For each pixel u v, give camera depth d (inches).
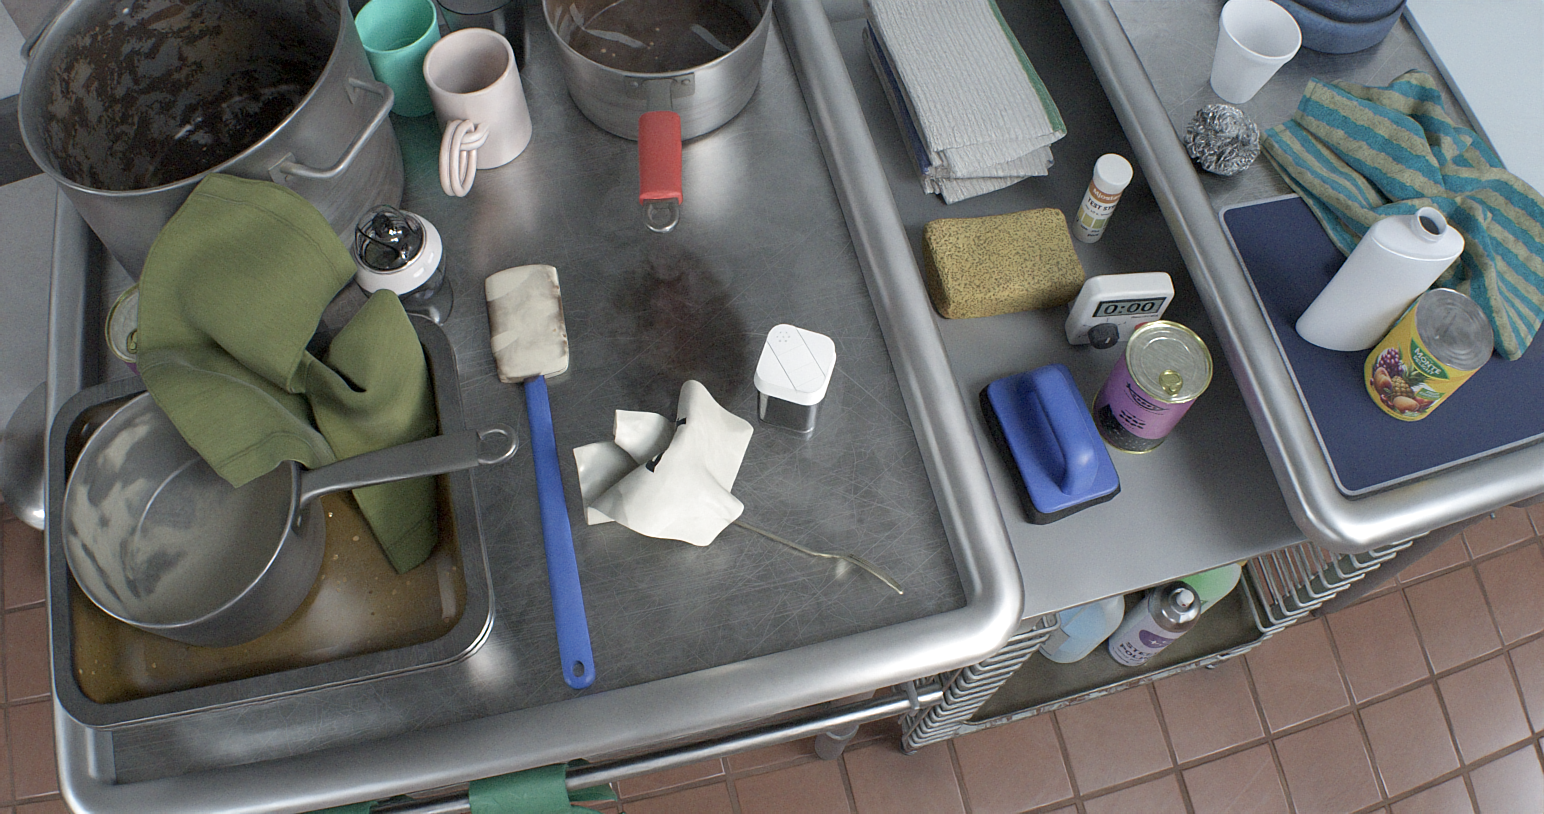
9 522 71.84
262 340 32.12
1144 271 44.29
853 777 67.07
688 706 32.76
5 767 65.20
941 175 43.96
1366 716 68.61
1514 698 68.97
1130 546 39.84
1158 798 66.71
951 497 35.59
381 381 32.09
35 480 55.92
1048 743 68.01
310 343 33.71
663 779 66.84
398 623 33.00
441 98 38.19
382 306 32.88
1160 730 68.35
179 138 41.82
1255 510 40.44
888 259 38.70
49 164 32.35
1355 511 35.47
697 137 42.21
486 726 32.44
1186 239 39.77
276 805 31.37
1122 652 58.78
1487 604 71.68
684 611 35.25
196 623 28.86
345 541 33.94
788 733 38.16
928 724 57.36
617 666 34.53
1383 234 33.52
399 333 32.98
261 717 33.54
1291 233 41.05
